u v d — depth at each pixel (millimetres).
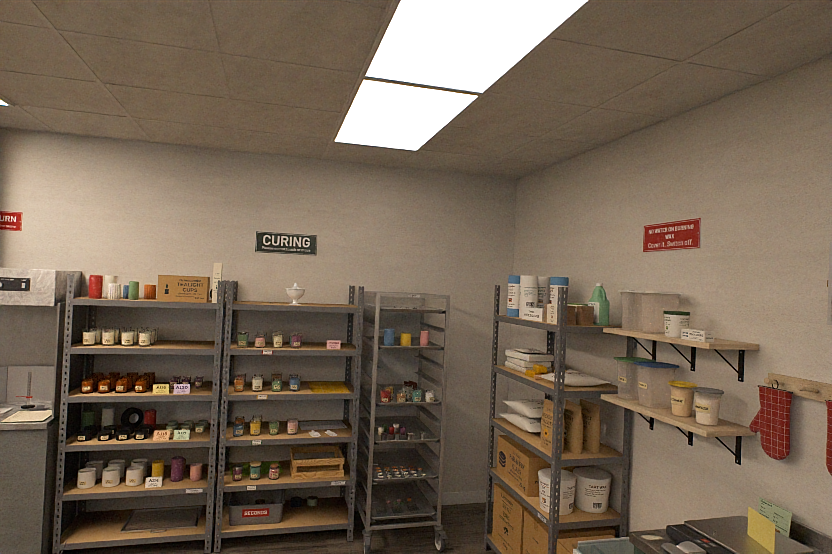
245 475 3789
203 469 3874
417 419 4287
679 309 2766
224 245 4068
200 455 4017
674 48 2084
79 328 3693
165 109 3140
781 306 2216
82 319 3745
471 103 2762
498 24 1928
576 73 2364
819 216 2079
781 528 2088
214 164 4053
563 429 3043
